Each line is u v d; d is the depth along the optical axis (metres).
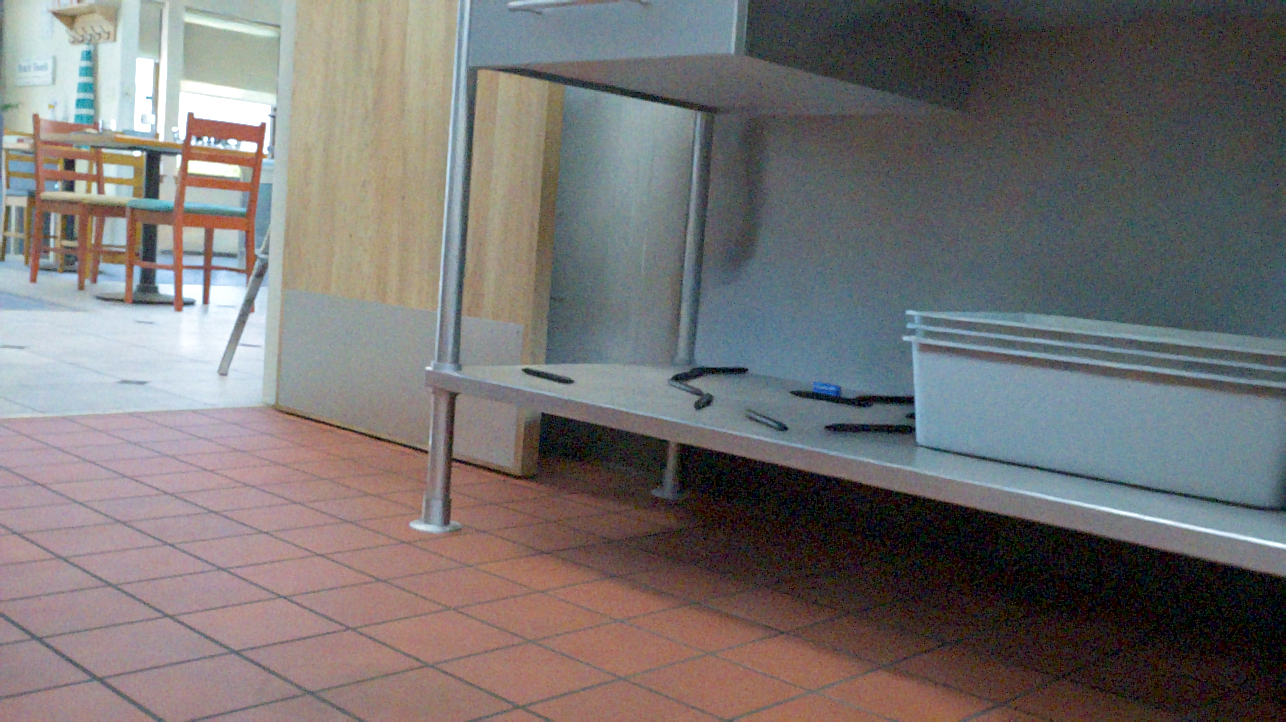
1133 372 1.385
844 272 2.267
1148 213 1.898
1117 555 1.936
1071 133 1.978
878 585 1.895
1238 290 1.813
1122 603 1.905
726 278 2.452
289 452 2.564
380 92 2.759
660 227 2.566
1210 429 1.340
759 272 2.397
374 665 1.383
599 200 2.683
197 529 1.899
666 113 2.550
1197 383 1.343
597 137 2.684
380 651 1.429
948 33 1.894
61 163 8.484
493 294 2.514
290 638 1.448
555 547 1.966
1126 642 1.703
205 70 11.788
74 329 4.559
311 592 1.630
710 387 2.048
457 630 1.525
